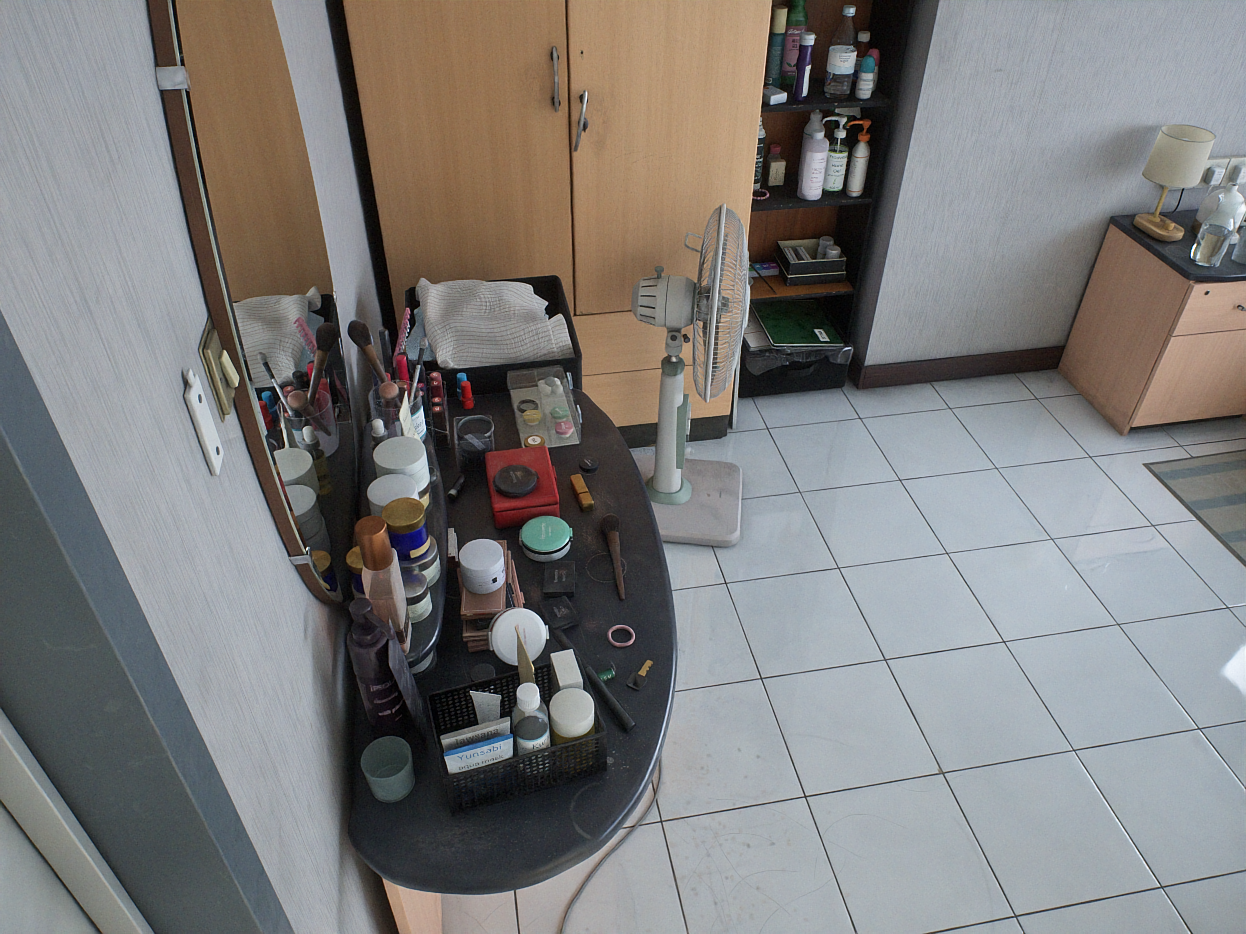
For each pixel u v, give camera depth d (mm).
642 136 2171
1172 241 2638
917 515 2555
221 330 778
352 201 1988
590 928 1691
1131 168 2701
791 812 1870
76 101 543
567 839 1063
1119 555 2441
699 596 2318
